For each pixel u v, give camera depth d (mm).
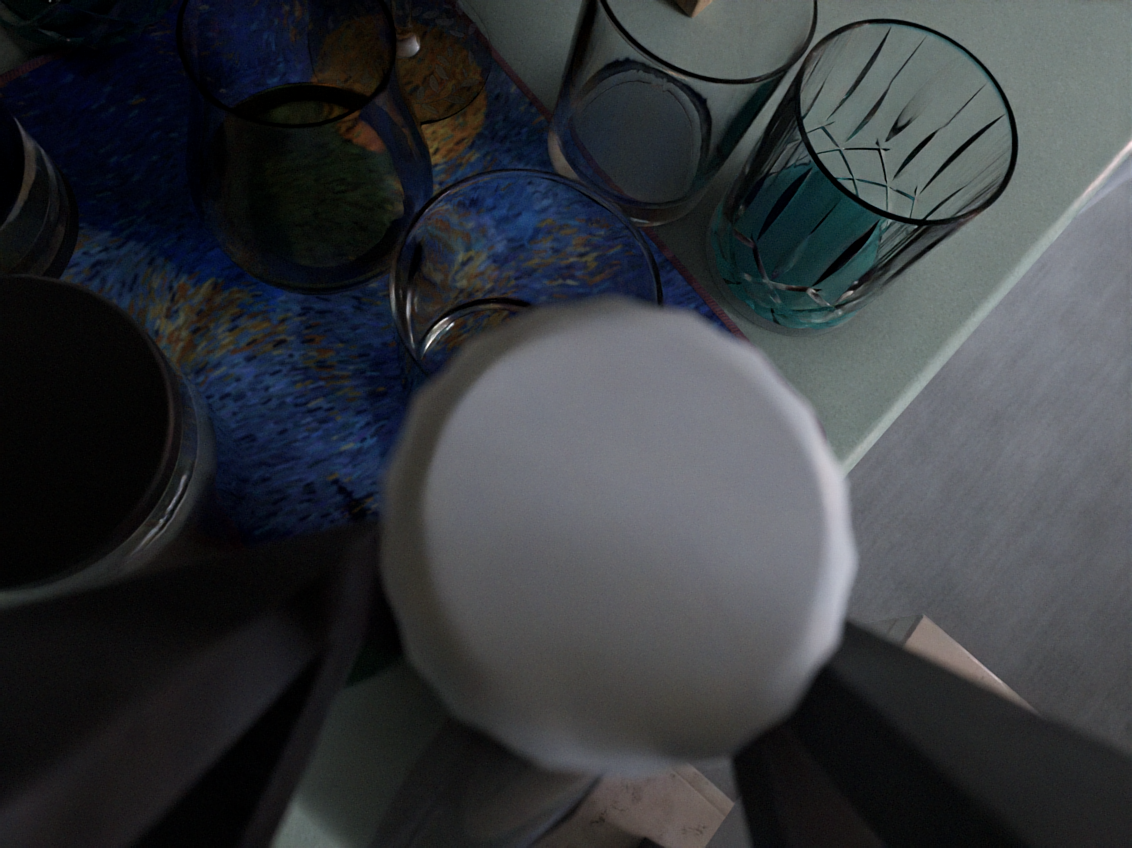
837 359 381
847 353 382
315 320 345
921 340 390
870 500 1198
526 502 69
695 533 71
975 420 1259
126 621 66
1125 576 1227
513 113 386
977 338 1298
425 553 67
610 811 893
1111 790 60
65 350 228
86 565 222
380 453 335
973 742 66
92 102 356
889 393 380
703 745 66
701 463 72
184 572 79
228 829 79
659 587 69
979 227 412
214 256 346
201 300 340
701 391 74
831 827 87
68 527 218
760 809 92
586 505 70
